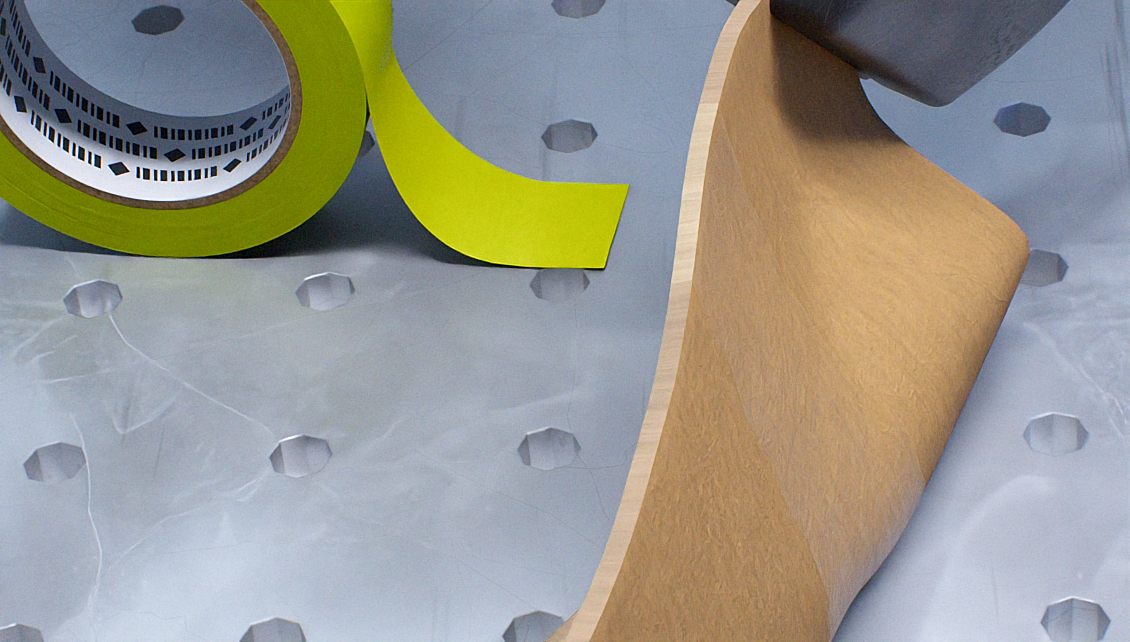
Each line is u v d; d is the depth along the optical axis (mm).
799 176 624
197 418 681
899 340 627
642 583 504
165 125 731
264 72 772
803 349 597
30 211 719
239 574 644
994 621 619
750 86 598
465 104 756
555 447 673
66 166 711
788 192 616
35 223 735
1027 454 653
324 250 720
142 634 634
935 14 612
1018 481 647
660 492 512
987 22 626
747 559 548
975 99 743
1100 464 649
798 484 578
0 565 652
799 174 624
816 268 619
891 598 626
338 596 638
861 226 634
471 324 697
